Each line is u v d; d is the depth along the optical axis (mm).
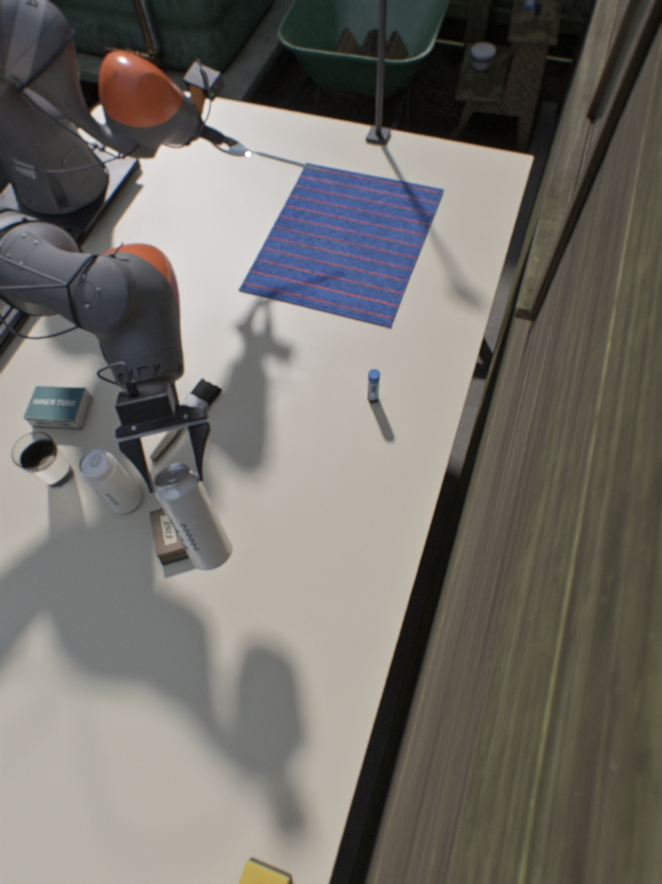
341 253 1488
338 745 985
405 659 1744
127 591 1115
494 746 333
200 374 1337
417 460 1222
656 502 201
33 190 1485
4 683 1046
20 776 979
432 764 568
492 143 2799
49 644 1075
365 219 1541
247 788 960
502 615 432
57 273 757
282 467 1224
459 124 2701
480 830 310
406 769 830
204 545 877
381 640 1060
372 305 1408
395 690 1706
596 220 530
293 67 3130
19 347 1390
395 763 1069
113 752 990
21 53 949
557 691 249
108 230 1559
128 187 1634
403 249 1488
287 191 1606
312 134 1713
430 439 1243
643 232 336
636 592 196
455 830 376
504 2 2939
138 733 1002
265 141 1706
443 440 1241
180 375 836
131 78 1015
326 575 1118
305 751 982
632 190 403
